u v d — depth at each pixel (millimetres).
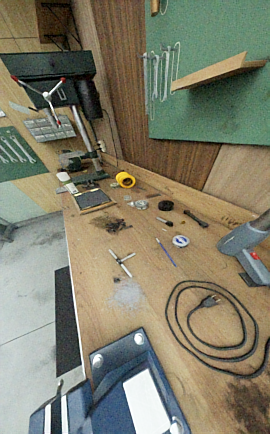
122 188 900
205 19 268
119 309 323
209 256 408
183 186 589
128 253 456
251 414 194
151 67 429
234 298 312
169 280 365
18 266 1418
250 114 282
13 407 680
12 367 800
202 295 325
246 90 269
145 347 255
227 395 209
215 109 334
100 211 698
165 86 391
